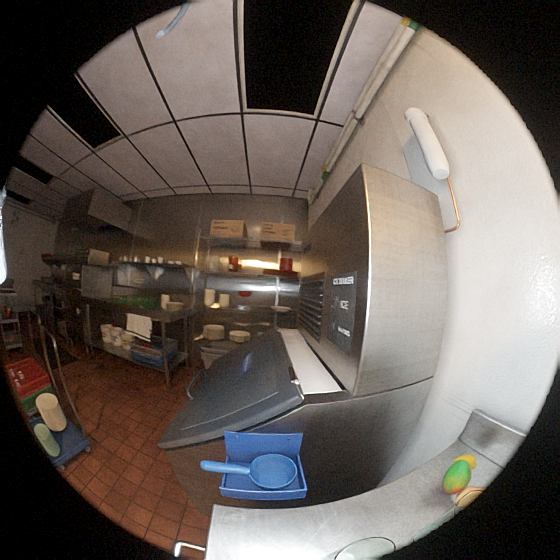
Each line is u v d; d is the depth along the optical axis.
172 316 1.644
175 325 2.314
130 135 0.923
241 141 1.363
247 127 1.176
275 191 2.365
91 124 0.498
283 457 0.292
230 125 1.138
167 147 1.282
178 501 0.328
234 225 2.031
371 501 0.113
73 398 0.620
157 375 1.802
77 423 0.412
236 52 0.416
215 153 1.518
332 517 0.097
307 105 0.913
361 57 0.371
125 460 0.440
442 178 0.339
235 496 0.178
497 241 0.198
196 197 2.401
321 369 0.506
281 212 2.494
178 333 2.313
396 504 0.080
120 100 0.466
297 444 0.312
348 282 0.436
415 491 0.090
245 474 0.232
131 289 2.217
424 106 0.299
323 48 0.375
